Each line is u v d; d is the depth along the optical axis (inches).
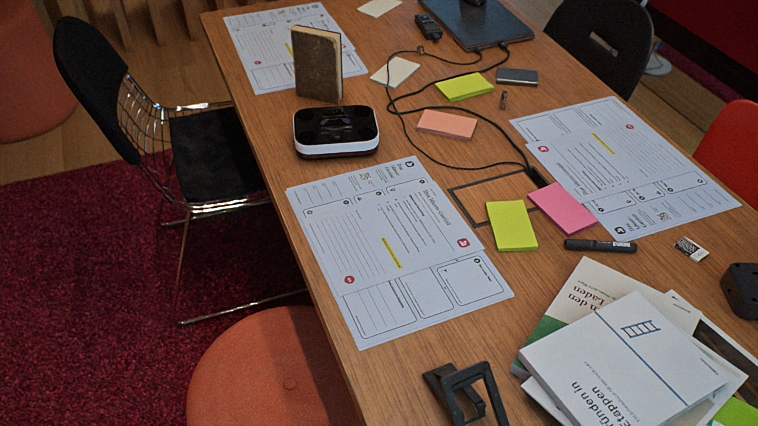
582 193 51.14
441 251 46.38
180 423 67.23
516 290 43.94
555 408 36.28
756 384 38.88
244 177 68.07
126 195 92.68
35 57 98.41
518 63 65.59
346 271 44.87
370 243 46.86
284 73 63.57
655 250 46.84
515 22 70.27
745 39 90.08
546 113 59.17
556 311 41.38
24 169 97.37
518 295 43.63
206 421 48.17
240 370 51.26
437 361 39.75
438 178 52.37
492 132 57.01
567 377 36.77
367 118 55.11
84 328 75.87
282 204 49.88
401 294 43.50
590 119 58.55
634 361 37.55
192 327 76.11
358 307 42.65
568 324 40.65
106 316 77.05
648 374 36.93
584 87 62.48
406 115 58.74
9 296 79.14
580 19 74.85
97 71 62.96
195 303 78.55
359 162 53.74
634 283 43.11
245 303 78.52
